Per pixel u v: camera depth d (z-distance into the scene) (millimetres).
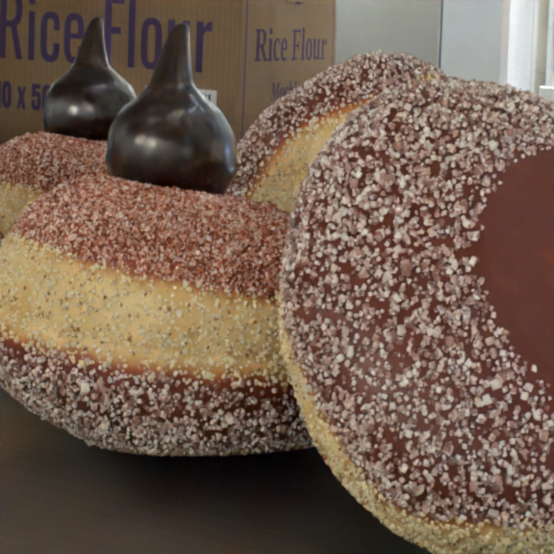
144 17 1553
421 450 284
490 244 298
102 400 333
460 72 3108
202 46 1529
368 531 325
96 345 332
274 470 365
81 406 338
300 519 329
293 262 302
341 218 302
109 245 336
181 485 347
